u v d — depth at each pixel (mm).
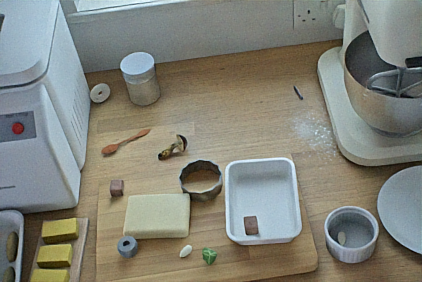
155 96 1385
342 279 1039
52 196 1165
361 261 1055
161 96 1404
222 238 1087
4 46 1091
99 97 1402
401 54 999
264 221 1099
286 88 1373
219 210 1130
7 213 1169
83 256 1133
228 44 1464
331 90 1301
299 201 1122
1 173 1111
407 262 1046
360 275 1040
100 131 1350
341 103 1267
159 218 1104
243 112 1337
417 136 1183
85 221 1172
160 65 1479
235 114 1336
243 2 1382
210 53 1480
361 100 1108
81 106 1307
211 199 1147
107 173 1264
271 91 1372
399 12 971
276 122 1305
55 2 1209
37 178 1126
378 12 1012
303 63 1423
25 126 1062
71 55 1276
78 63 1329
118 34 1424
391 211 1107
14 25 1132
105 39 1432
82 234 1152
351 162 1208
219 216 1120
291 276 1054
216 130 1310
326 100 1304
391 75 1250
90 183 1251
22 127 1058
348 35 1278
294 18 1411
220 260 1057
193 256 1069
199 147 1283
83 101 1331
